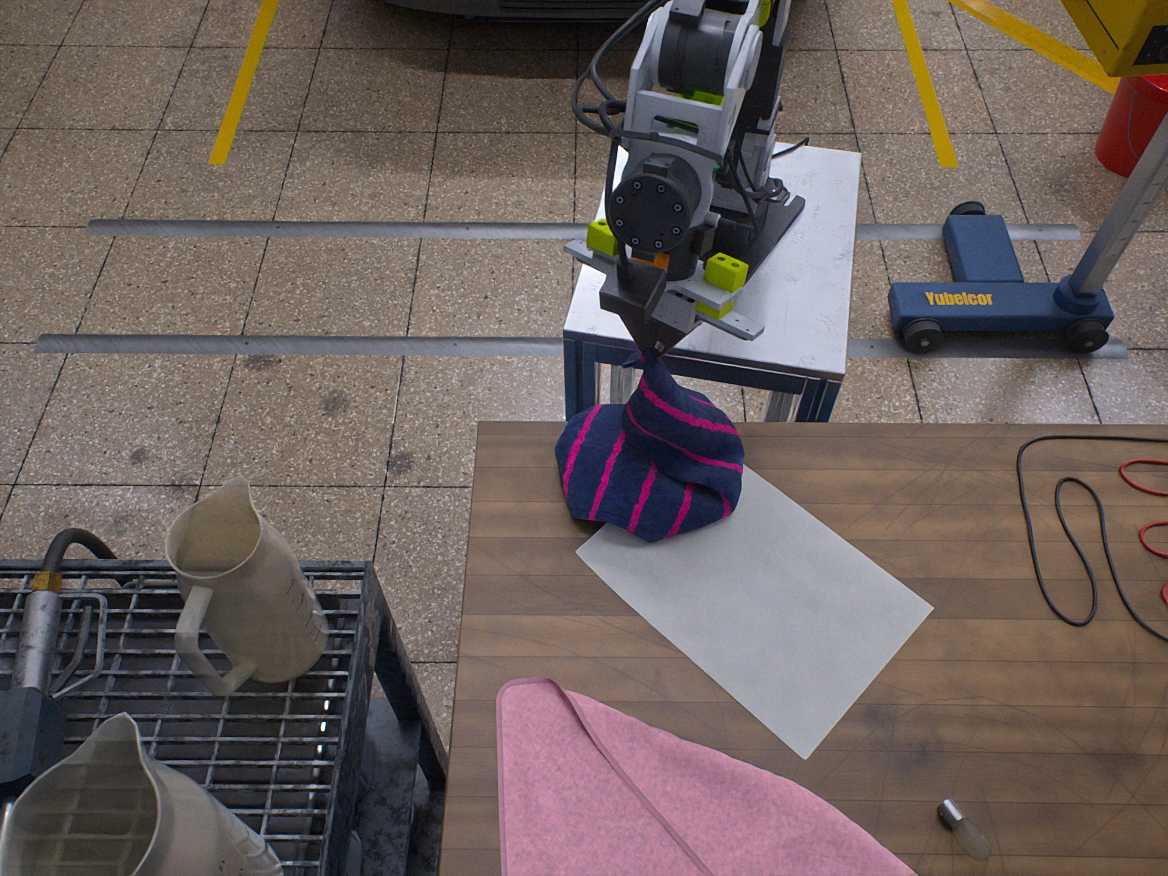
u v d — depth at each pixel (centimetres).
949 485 104.0
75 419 220.5
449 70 294.8
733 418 220.4
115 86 290.1
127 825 95.2
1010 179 266.1
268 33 305.6
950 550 99.6
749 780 85.3
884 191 263.6
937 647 93.6
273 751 99.2
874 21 308.8
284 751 99.2
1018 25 306.3
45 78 292.2
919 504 102.7
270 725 100.7
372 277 245.7
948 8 312.6
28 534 203.6
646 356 90.8
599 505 99.1
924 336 225.9
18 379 227.0
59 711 91.6
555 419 220.3
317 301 241.0
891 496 103.3
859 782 86.4
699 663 92.5
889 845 83.4
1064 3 173.2
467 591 97.0
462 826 84.3
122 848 94.0
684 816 84.4
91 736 93.1
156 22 308.8
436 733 147.7
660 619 95.1
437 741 148.8
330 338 233.7
